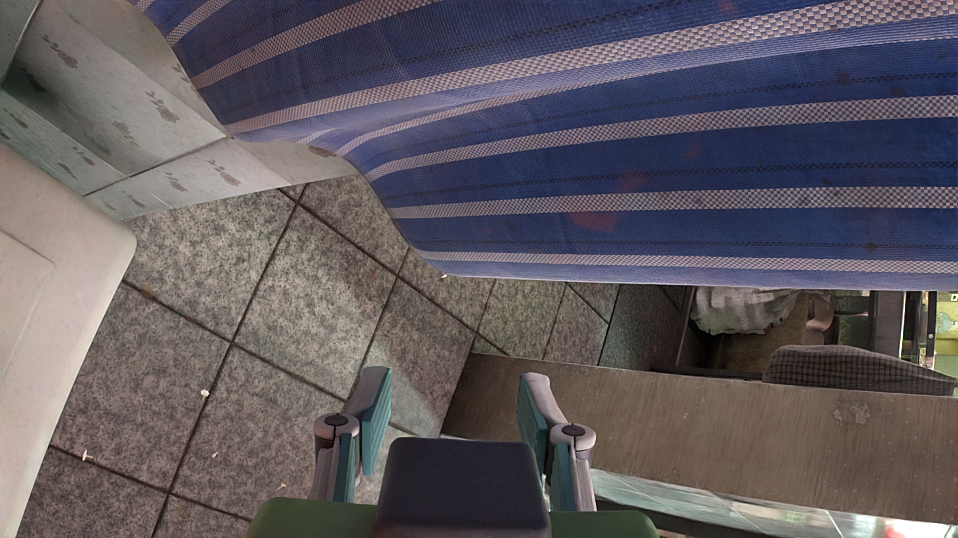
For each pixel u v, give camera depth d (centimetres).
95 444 91.2
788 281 21.4
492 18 13.6
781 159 19.0
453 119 27.8
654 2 11.0
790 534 132.1
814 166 18.3
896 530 89.9
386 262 138.2
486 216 29.7
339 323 129.1
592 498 19.5
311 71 19.9
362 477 133.5
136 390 97.2
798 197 19.1
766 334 273.8
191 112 37.9
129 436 95.9
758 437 104.2
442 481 11.9
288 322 120.1
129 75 35.7
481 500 11.2
